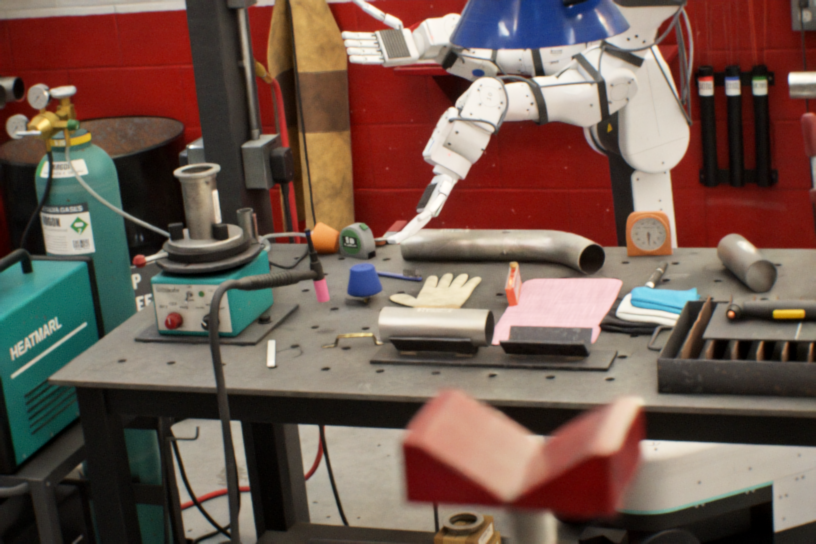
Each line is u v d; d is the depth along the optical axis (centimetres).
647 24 339.9
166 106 527.1
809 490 382.8
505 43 271.0
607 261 335.7
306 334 311.5
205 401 297.0
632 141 360.8
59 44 532.5
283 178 387.9
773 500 380.1
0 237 560.5
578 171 490.2
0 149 506.9
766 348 272.0
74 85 535.5
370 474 460.8
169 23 517.6
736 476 374.6
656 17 339.6
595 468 81.5
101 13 524.1
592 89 343.6
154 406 300.9
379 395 280.5
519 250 338.1
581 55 350.2
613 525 376.3
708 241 484.1
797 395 262.0
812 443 262.8
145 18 519.7
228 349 307.7
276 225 527.9
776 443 264.8
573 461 81.8
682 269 326.7
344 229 352.8
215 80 379.5
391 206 513.1
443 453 84.4
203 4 374.5
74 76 534.4
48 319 336.3
